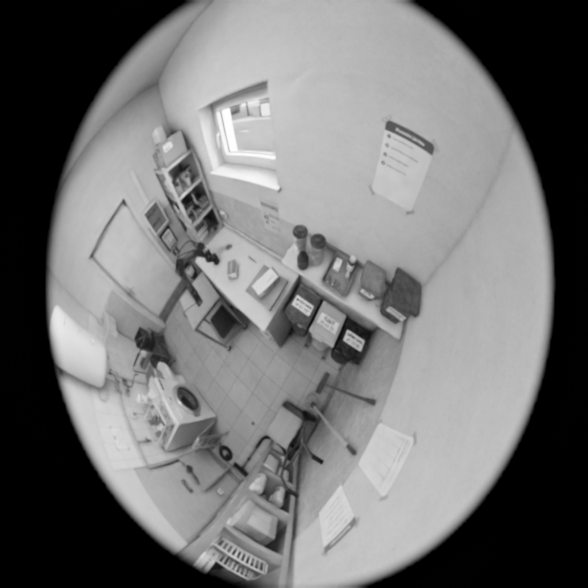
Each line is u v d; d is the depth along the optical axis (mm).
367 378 976
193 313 1312
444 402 230
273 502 495
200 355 1957
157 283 1854
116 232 861
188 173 1196
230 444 1393
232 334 1931
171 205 1550
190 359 1912
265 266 1472
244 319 2239
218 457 1259
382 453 354
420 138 299
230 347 2007
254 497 425
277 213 1115
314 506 386
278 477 727
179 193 1143
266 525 262
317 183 746
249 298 1398
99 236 560
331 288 882
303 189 827
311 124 520
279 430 1248
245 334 2136
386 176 501
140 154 751
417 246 599
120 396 507
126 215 955
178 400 1094
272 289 1361
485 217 211
